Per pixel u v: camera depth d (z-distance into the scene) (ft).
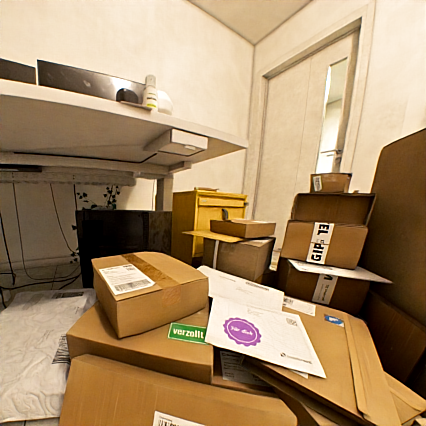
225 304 1.398
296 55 4.526
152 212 2.184
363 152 3.684
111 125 1.299
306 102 4.803
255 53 5.594
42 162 1.991
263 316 1.266
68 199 4.363
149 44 4.163
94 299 2.710
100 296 1.455
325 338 1.135
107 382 0.887
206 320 1.310
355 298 1.484
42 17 3.100
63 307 2.270
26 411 1.137
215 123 5.701
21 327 1.841
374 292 1.459
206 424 0.731
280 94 5.423
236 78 5.607
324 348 1.049
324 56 4.165
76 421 0.854
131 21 3.827
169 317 1.246
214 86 5.322
